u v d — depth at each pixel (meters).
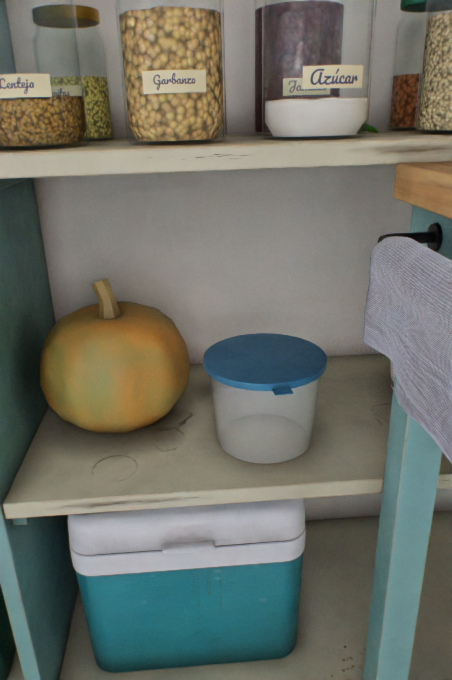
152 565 0.729
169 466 0.675
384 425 0.749
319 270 0.909
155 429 0.757
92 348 0.664
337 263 0.906
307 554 1.022
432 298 0.333
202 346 0.947
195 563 0.732
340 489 0.643
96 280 0.888
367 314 0.451
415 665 0.811
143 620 0.771
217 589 0.757
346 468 0.661
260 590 0.763
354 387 0.855
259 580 0.755
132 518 0.709
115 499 0.625
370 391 0.841
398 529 0.607
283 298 0.923
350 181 0.856
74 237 0.859
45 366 0.689
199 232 0.870
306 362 0.664
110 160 0.484
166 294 0.906
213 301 0.916
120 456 0.698
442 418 0.335
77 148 0.517
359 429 0.741
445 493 1.110
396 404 0.579
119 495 0.626
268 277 0.907
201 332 0.936
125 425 0.692
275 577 0.755
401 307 0.388
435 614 0.892
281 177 0.846
